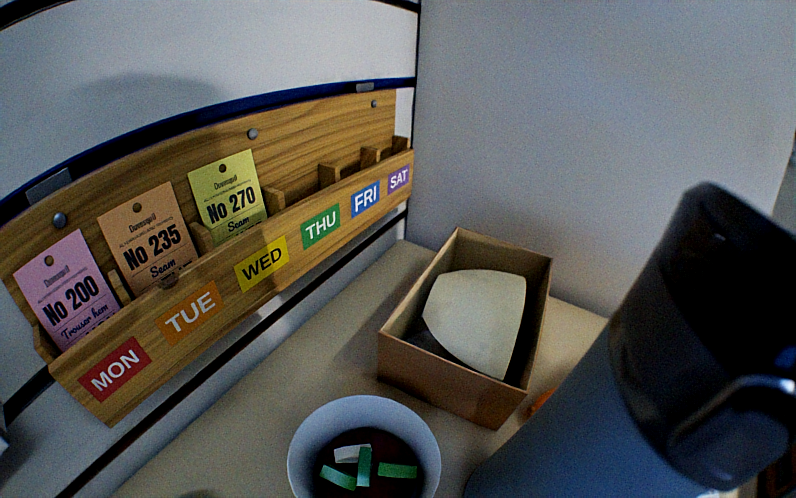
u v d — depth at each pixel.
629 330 0.064
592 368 0.078
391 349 0.237
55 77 0.068
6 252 0.063
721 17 0.108
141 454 0.167
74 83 0.079
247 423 0.224
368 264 0.427
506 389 0.194
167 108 0.136
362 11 0.234
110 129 0.110
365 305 0.357
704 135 0.190
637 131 0.239
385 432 0.225
